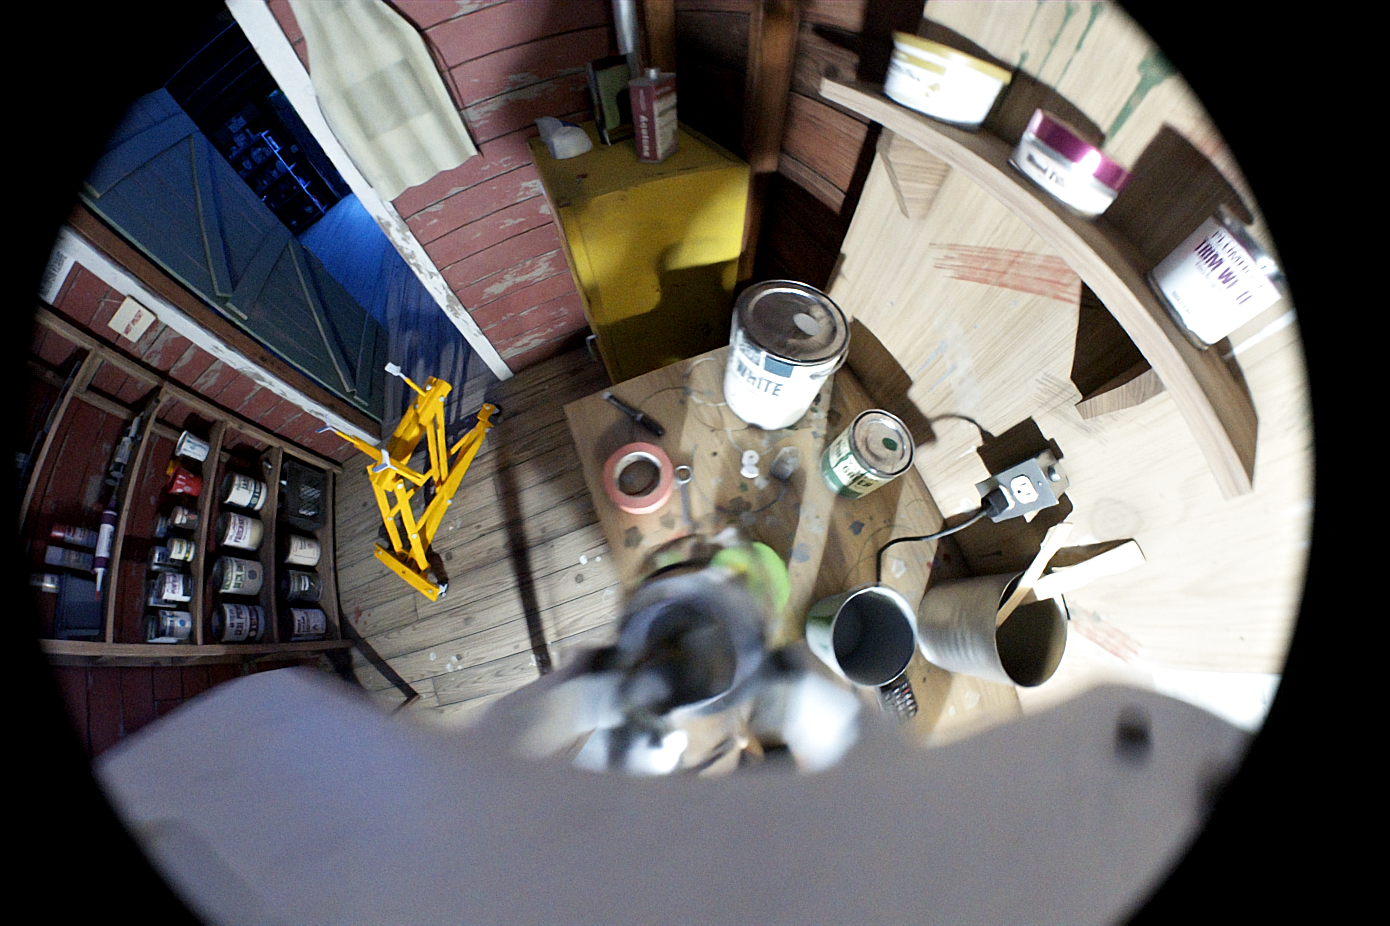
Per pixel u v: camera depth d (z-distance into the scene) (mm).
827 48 324
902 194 276
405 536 1484
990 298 286
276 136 2258
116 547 357
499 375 1714
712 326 1082
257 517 1080
